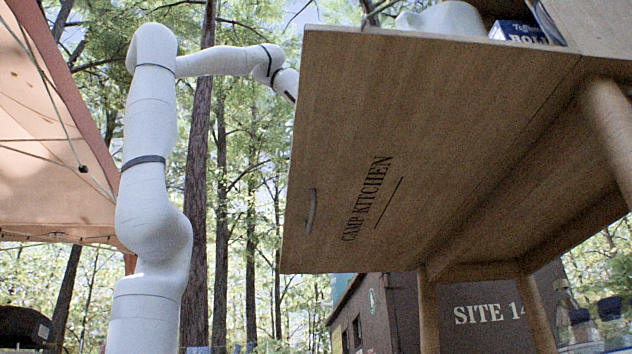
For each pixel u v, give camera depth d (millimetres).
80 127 2393
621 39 502
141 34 764
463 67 486
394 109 550
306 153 628
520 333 1257
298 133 585
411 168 681
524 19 884
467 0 843
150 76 710
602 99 471
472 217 840
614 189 794
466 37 456
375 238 928
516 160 676
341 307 2012
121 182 597
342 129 582
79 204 3694
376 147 624
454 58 473
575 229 908
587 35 495
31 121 2883
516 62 480
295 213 799
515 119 578
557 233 972
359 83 505
